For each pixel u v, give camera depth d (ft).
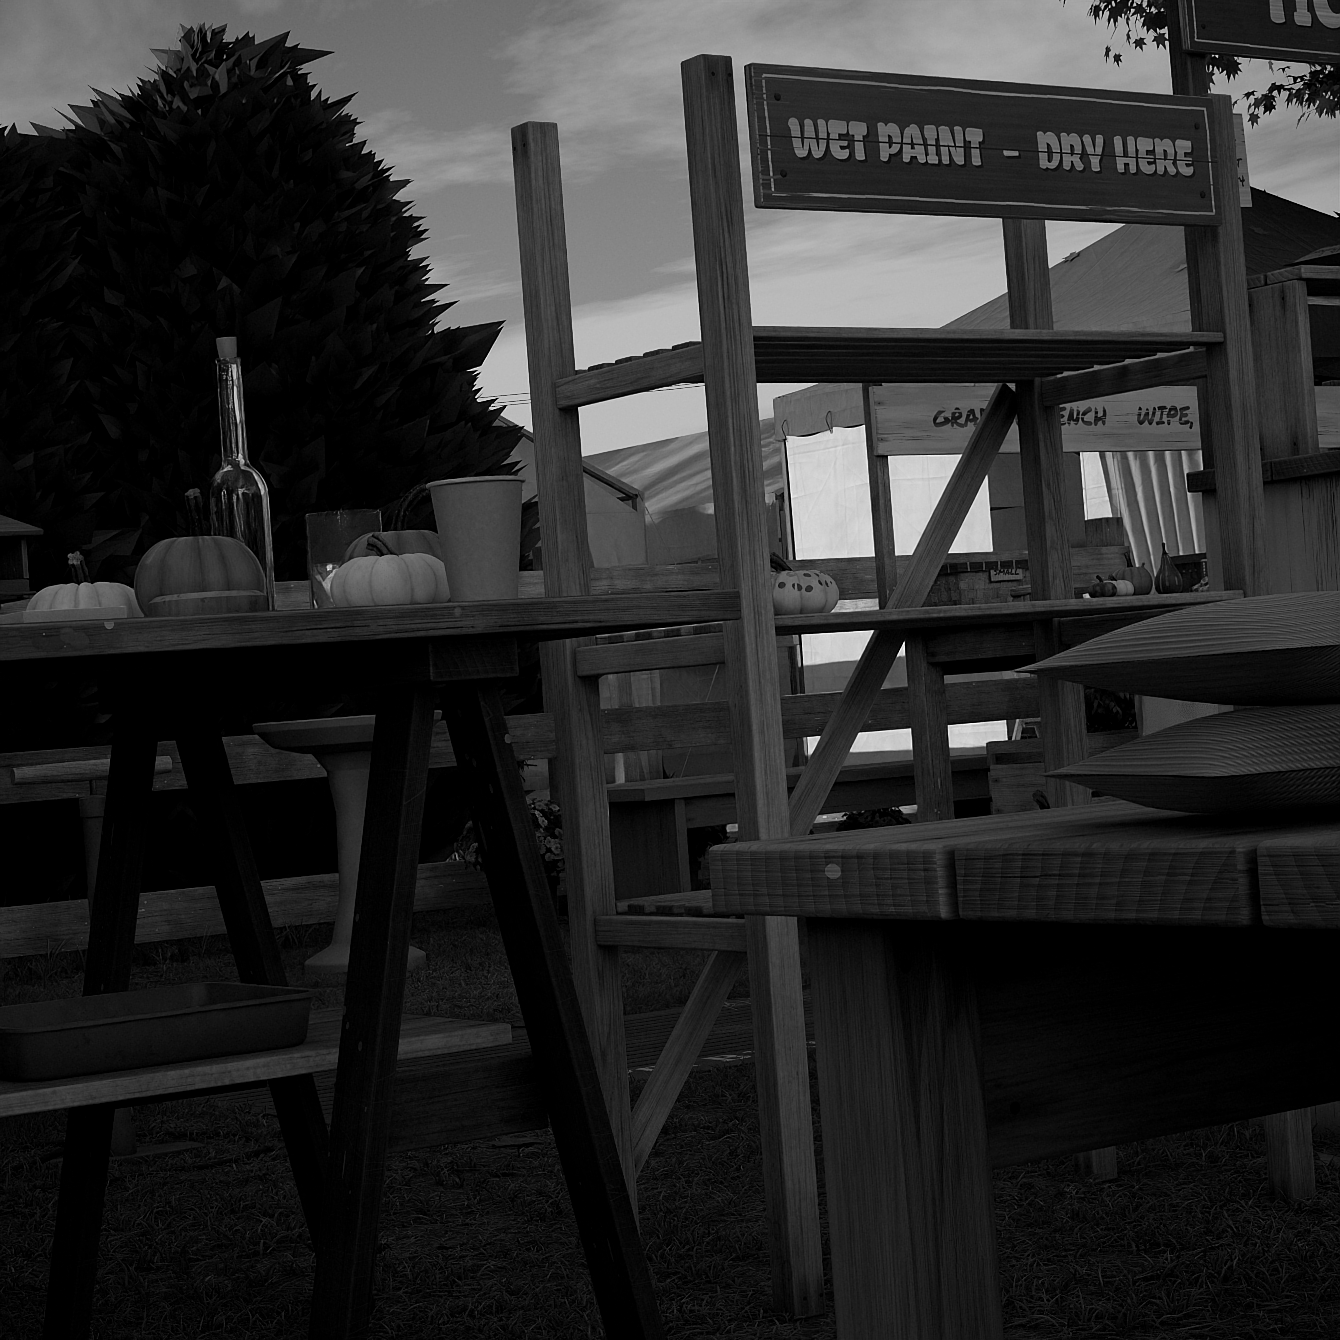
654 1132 11.165
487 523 8.696
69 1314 9.906
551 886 28.297
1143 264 44.189
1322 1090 3.828
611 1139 8.865
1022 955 3.556
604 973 10.923
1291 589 12.900
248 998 9.494
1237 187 11.392
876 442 25.315
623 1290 8.924
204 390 31.959
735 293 10.033
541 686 33.598
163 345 31.858
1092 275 45.166
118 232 32.234
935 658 25.159
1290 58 13.584
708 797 26.602
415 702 8.571
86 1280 9.925
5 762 26.980
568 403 10.860
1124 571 25.025
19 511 29.959
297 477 31.608
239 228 32.346
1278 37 13.545
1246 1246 10.430
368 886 8.627
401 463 32.117
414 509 31.988
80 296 32.148
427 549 9.752
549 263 10.949
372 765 8.719
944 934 3.440
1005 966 3.540
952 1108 3.434
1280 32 13.554
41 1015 9.407
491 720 8.709
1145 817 3.386
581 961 10.940
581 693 10.930
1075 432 26.573
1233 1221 10.996
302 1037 9.094
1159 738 3.152
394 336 33.183
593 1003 10.894
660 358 10.356
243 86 33.529
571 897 10.973
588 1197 8.946
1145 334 11.102
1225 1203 11.423
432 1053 9.159
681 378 10.260
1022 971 3.555
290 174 32.997
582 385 10.777
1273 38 13.526
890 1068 3.390
